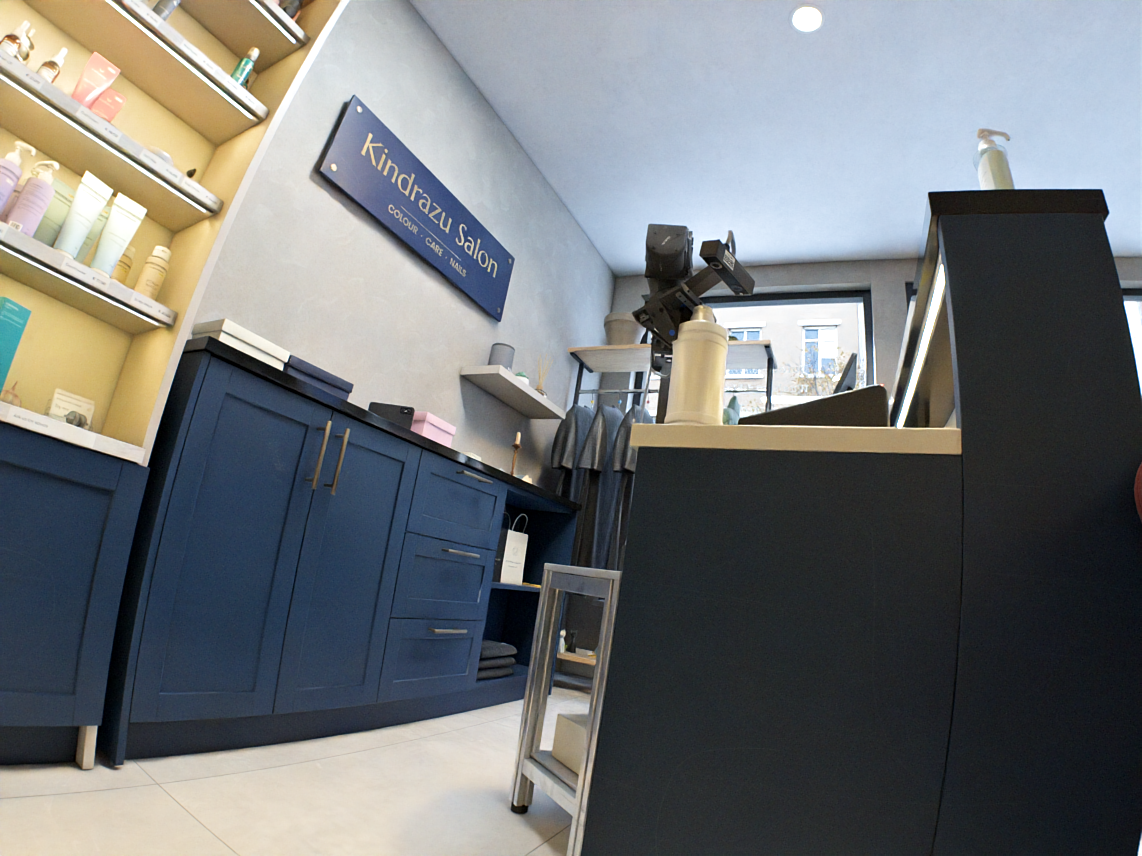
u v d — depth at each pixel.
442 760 1.370
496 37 2.048
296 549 1.246
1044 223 0.554
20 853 0.474
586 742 0.962
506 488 2.082
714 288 3.495
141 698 0.869
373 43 1.753
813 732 0.510
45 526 0.736
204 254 1.045
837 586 0.547
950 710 0.462
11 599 0.672
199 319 1.291
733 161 2.578
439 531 1.735
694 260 3.488
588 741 0.958
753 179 2.675
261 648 1.140
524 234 2.751
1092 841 0.359
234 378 1.097
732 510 0.619
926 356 0.980
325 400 1.316
